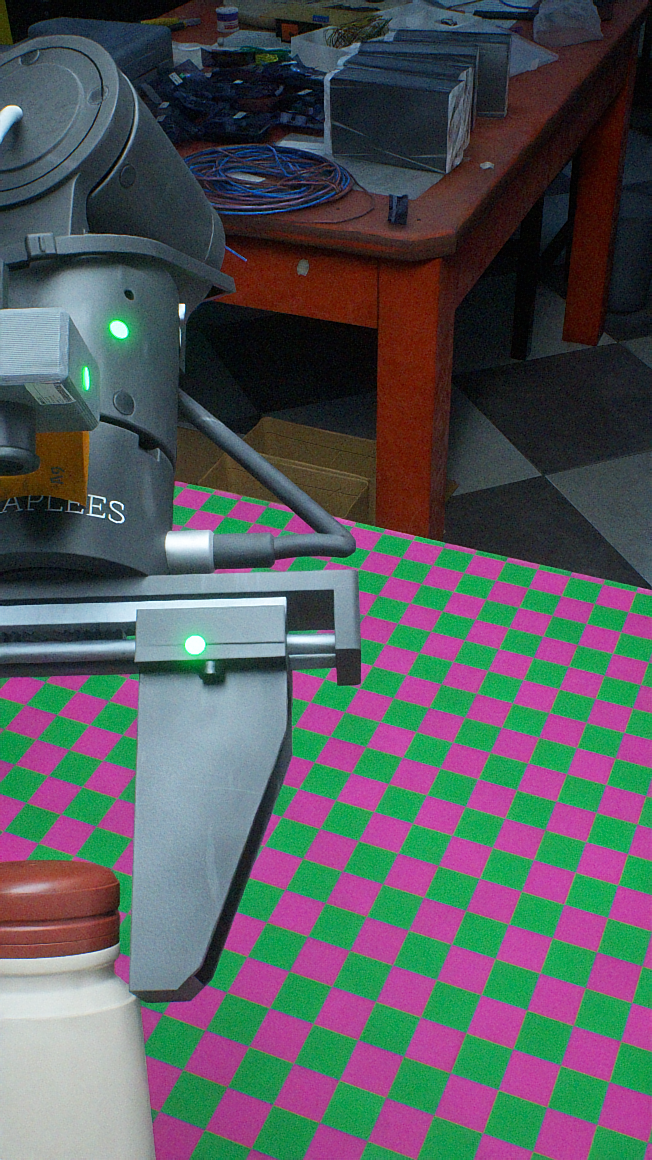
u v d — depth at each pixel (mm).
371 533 1029
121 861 765
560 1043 664
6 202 332
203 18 2448
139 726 293
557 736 844
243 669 298
